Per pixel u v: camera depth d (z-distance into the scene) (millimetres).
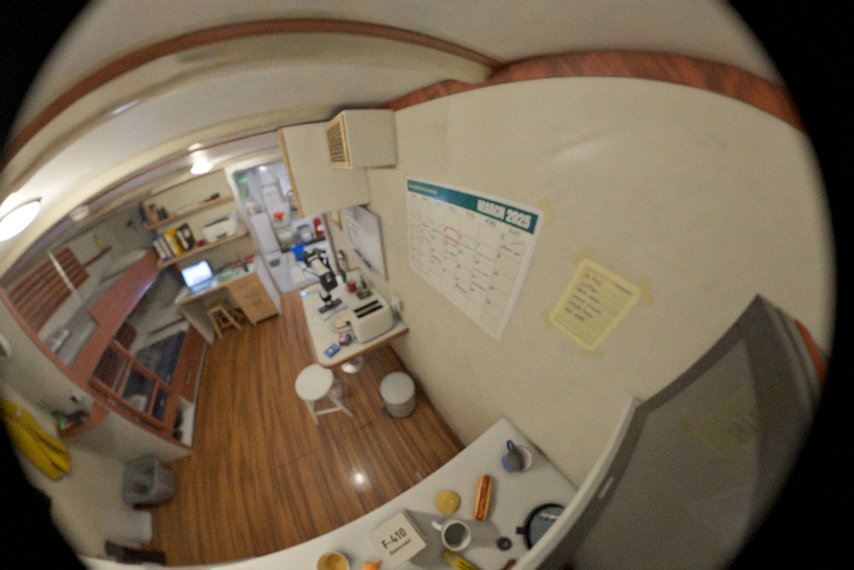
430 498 493
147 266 1308
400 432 1397
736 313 104
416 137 577
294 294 2883
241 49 124
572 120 233
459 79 310
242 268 2137
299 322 2407
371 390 1696
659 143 146
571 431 429
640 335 248
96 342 586
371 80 367
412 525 377
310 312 1486
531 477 500
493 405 751
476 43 205
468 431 1085
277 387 1692
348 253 2215
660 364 219
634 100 145
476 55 234
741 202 77
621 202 225
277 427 1386
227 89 228
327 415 1504
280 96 354
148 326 1669
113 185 382
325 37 158
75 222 422
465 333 759
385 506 476
